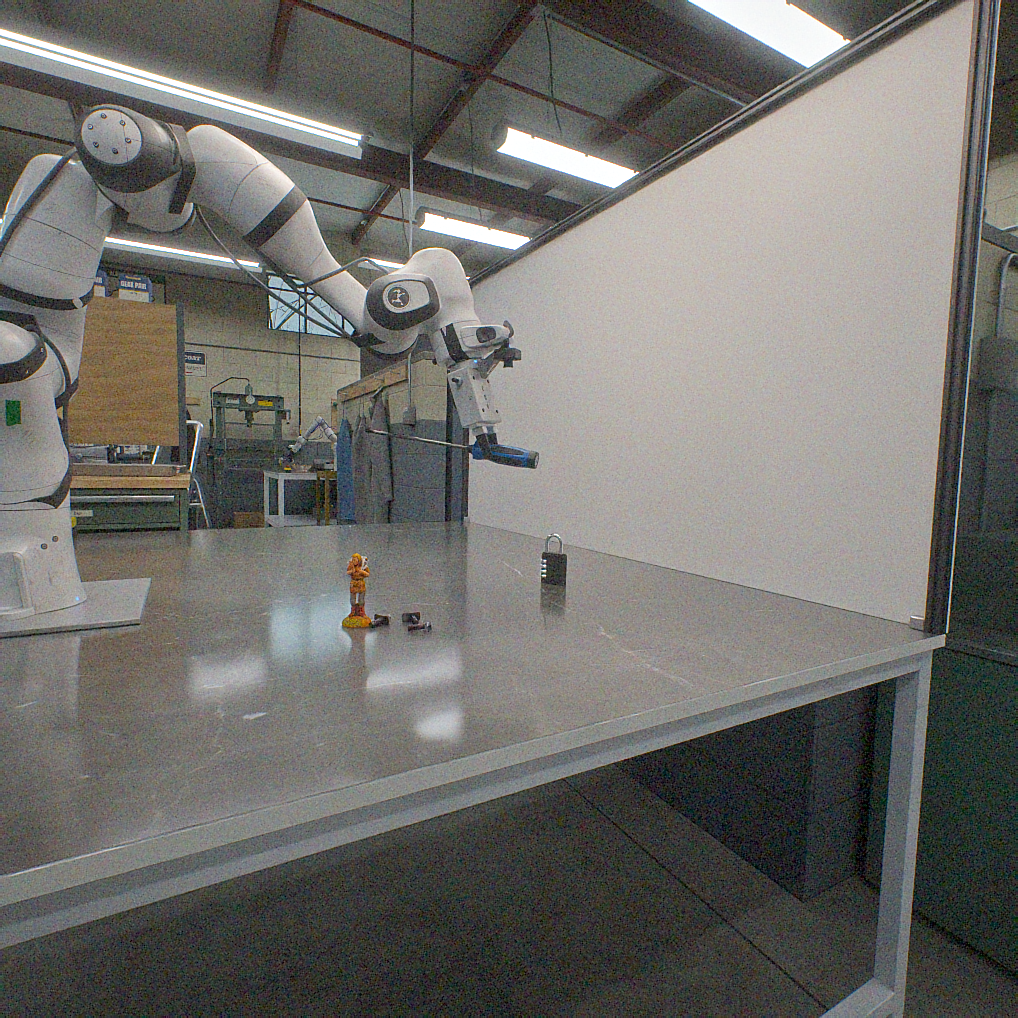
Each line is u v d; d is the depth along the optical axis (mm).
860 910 1285
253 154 828
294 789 397
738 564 1122
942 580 802
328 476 5431
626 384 1395
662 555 1301
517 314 1841
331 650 686
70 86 4652
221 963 1115
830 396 956
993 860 1122
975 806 1146
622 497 1416
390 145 5992
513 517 1888
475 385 915
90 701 530
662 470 1296
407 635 751
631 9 3928
